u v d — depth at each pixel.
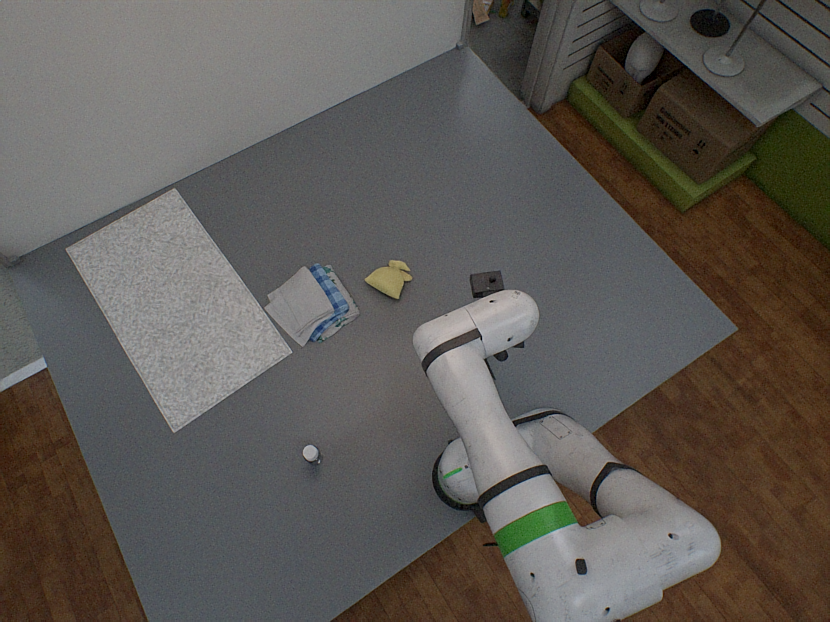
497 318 0.972
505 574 1.948
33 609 1.911
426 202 1.691
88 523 2.020
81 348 1.502
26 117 1.306
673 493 2.056
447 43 1.916
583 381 1.461
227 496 1.347
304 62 1.633
